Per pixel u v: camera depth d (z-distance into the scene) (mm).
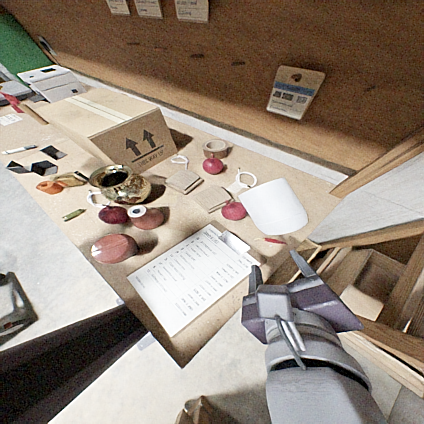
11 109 903
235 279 370
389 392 837
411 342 237
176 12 350
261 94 404
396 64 244
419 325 280
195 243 421
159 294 359
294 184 524
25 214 1557
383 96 279
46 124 794
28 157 657
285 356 104
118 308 751
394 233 490
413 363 242
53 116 445
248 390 861
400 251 583
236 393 857
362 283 644
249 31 317
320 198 489
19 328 1034
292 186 519
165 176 567
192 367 919
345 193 457
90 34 609
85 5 511
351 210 588
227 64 394
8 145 710
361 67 267
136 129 452
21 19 840
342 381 85
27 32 923
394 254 615
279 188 320
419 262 363
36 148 689
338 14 239
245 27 316
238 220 459
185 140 679
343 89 303
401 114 284
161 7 379
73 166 615
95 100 490
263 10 282
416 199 421
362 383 102
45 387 374
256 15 293
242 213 402
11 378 343
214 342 976
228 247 412
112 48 598
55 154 655
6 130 781
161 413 829
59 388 391
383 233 522
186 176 502
